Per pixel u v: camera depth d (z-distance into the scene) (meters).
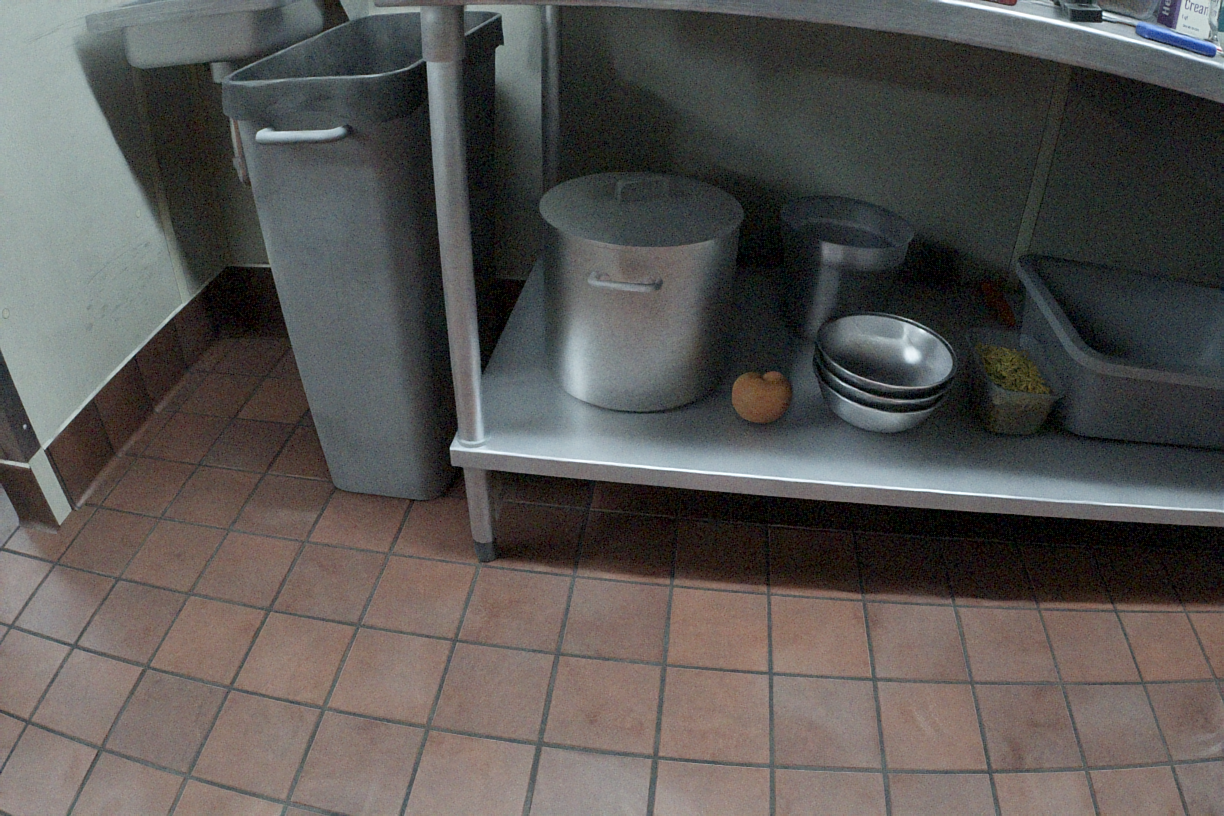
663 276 1.093
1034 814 0.941
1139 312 1.400
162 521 1.323
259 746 0.987
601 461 1.137
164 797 0.898
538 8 1.436
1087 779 0.981
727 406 1.257
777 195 1.623
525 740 1.039
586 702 1.094
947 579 1.307
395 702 1.071
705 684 1.127
